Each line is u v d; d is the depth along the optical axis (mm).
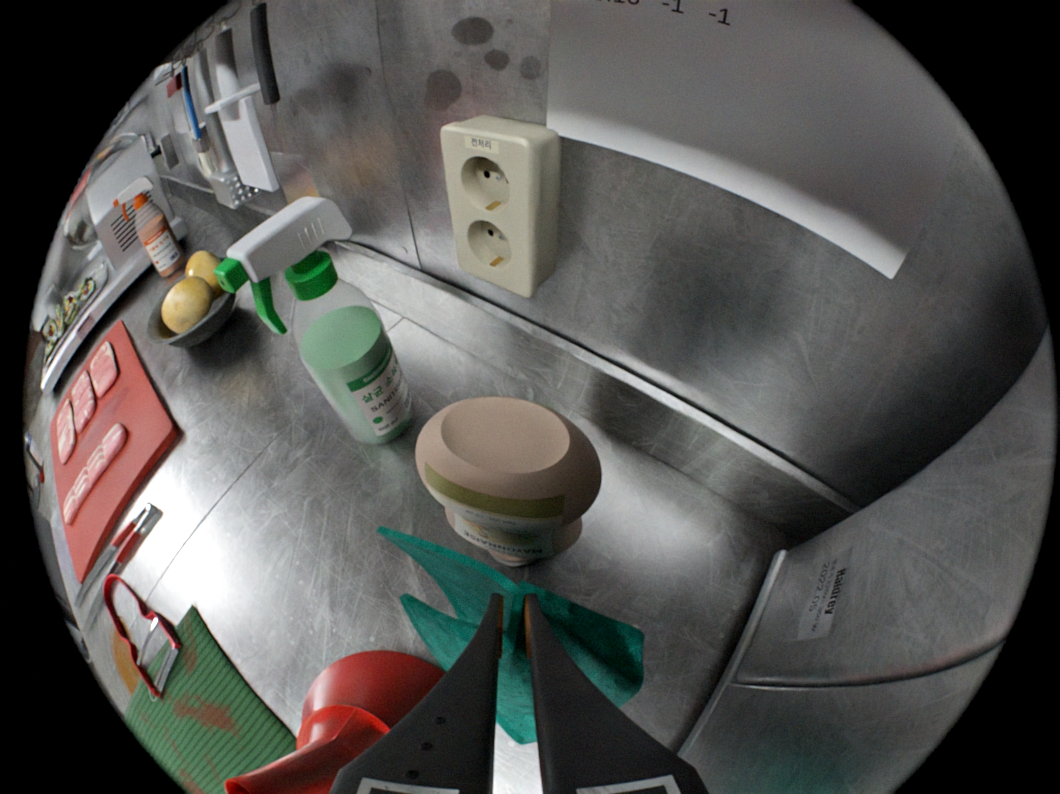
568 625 291
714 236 204
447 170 231
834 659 145
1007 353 111
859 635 138
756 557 322
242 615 276
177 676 224
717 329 250
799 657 178
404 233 367
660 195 205
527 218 229
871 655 120
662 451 362
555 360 359
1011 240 72
